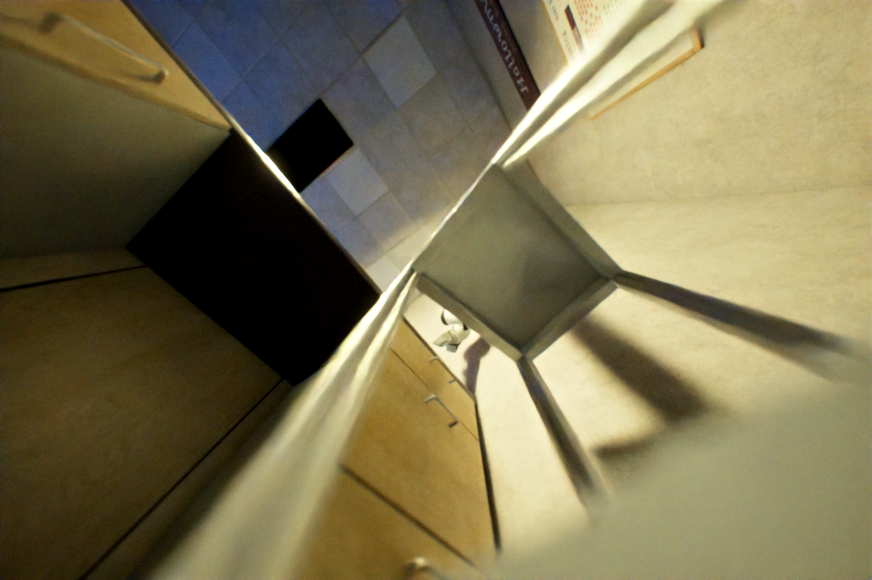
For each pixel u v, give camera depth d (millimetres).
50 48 291
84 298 521
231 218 610
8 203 388
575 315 552
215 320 718
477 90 2232
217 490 452
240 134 552
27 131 331
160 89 410
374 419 393
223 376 657
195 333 659
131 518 420
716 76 792
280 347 755
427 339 1677
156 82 410
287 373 793
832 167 689
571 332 881
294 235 627
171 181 550
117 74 353
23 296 456
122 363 514
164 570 326
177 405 548
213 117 494
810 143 698
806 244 625
